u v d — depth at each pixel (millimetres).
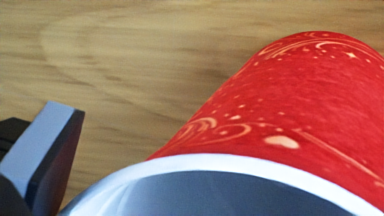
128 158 260
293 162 131
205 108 177
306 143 143
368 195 132
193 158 125
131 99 251
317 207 234
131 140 257
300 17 226
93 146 262
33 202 115
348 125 160
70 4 244
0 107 266
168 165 126
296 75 180
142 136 255
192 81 243
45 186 122
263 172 122
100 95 254
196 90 244
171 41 240
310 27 226
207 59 239
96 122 258
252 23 230
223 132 147
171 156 137
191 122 171
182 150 141
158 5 236
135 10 239
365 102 176
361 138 157
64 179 147
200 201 212
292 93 169
